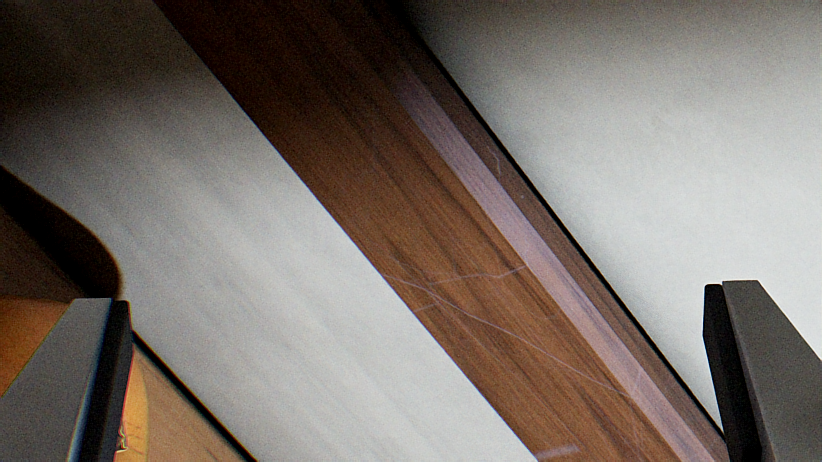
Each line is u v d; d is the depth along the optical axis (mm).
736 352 233
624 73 490
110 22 548
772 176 498
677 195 516
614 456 585
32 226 643
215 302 636
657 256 538
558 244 534
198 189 592
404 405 640
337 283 602
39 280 635
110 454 217
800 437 213
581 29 484
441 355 611
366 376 636
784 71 470
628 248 540
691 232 525
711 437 578
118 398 224
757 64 471
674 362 571
